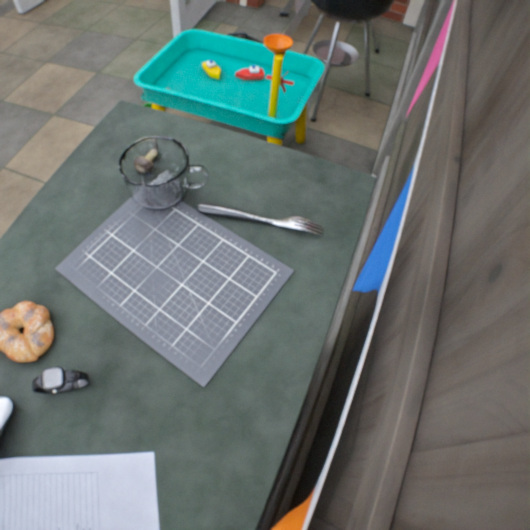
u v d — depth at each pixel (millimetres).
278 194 668
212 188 667
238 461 461
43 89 2169
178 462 456
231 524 424
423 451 339
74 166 679
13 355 485
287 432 482
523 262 291
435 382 381
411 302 507
